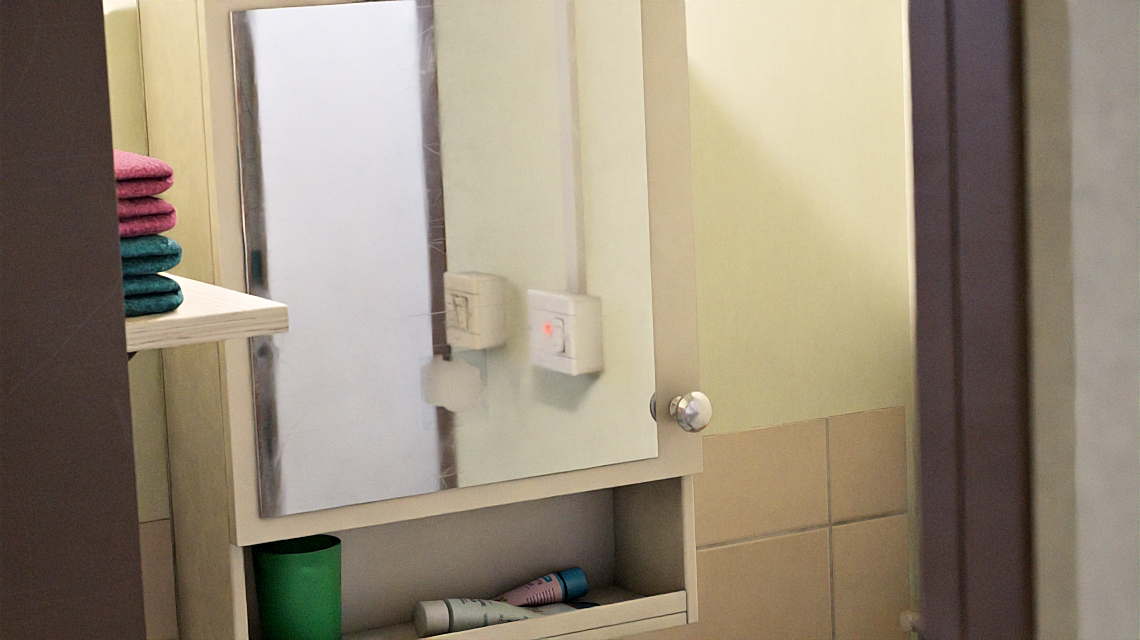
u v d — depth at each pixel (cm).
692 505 239.1
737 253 254.1
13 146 138.3
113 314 141.8
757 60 252.9
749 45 252.3
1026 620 60.4
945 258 61.3
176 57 217.1
